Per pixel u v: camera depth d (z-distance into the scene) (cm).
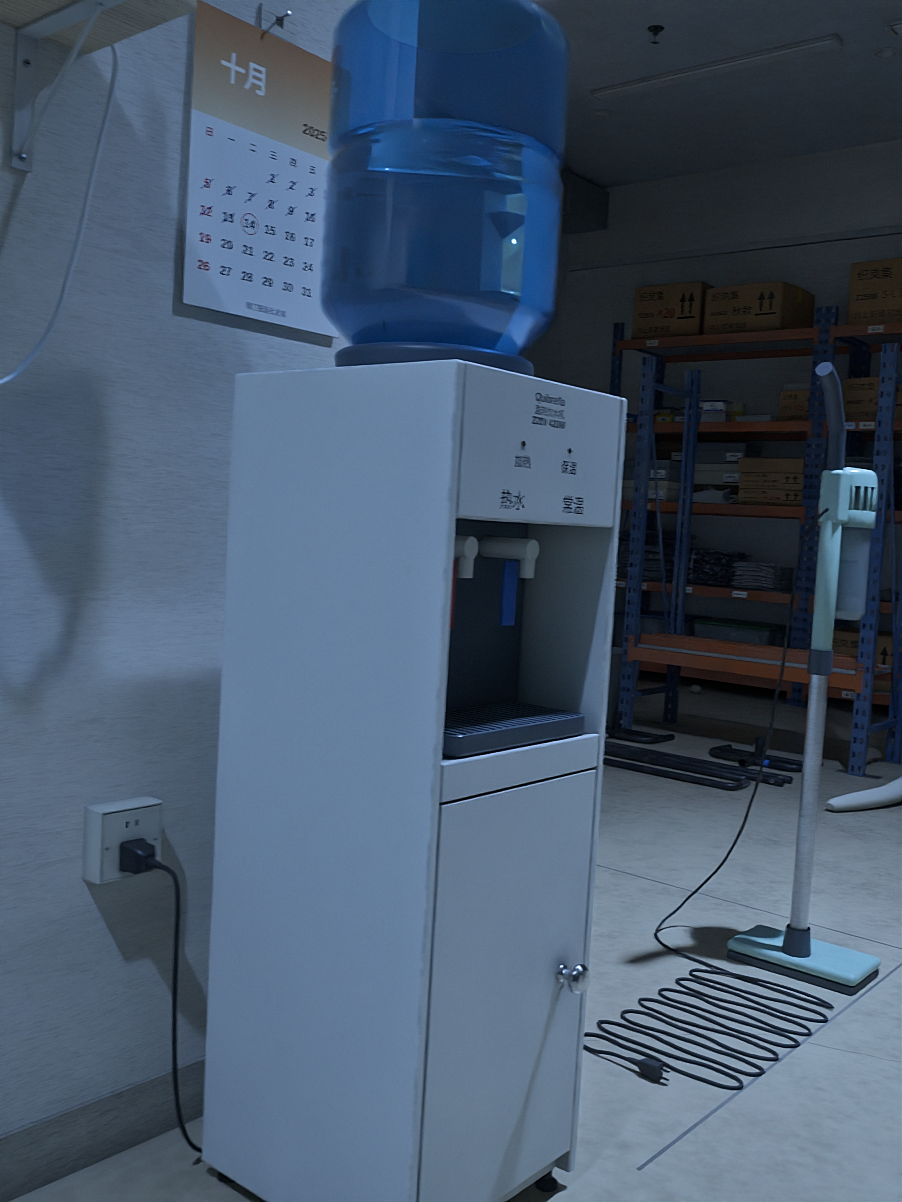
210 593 142.5
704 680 638.5
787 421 556.9
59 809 128.6
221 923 130.7
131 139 128.2
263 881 125.8
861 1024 188.0
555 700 136.1
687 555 478.7
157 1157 137.6
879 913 246.3
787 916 241.1
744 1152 146.4
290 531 122.2
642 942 221.0
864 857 290.6
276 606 123.8
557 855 127.5
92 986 134.0
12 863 124.7
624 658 454.1
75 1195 128.8
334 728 118.2
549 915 127.3
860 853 294.2
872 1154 147.4
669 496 609.1
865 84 505.0
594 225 675.8
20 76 117.1
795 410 568.8
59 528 125.7
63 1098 132.1
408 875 111.8
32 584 123.7
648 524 664.6
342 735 117.5
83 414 126.7
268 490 124.4
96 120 124.7
